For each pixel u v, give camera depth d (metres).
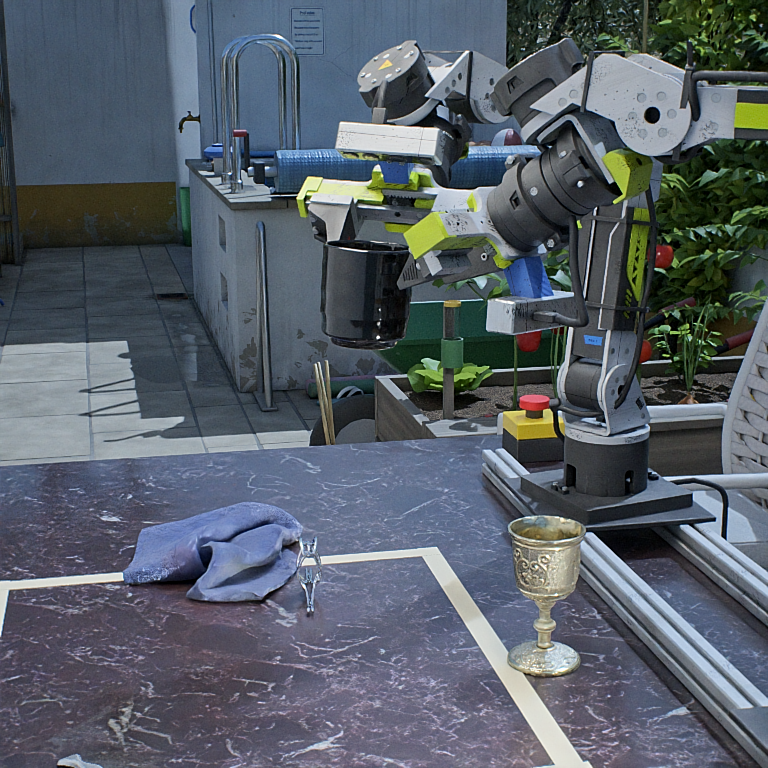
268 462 1.833
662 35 5.084
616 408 1.497
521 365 4.142
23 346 6.720
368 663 1.228
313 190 1.250
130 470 1.801
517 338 3.347
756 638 1.276
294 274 5.719
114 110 10.029
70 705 1.153
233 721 1.123
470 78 1.267
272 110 7.900
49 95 9.910
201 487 1.729
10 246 9.300
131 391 5.819
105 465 1.824
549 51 0.992
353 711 1.139
